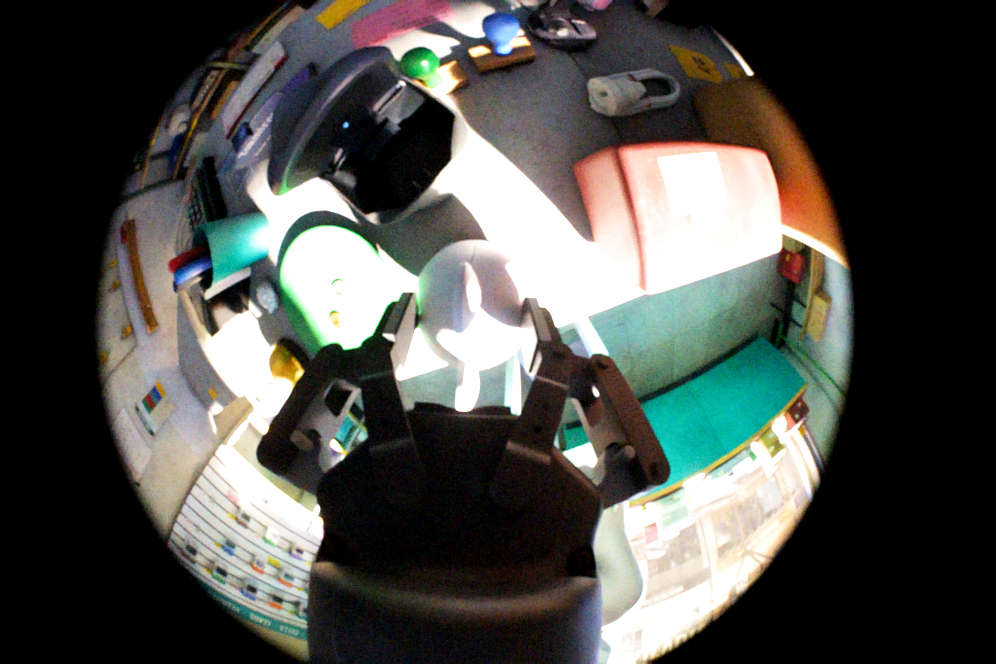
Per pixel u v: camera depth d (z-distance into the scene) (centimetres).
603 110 11.9
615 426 7.0
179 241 22.7
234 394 45.2
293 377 26.8
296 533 87.6
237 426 85.8
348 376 9.0
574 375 8.9
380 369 8.2
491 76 12.3
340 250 20.4
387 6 6.6
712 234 8.4
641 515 90.0
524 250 19.6
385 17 7.8
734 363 98.6
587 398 9.4
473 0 6.7
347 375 8.9
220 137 13.0
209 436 69.1
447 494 5.2
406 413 7.1
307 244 19.9
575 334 99.4
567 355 9.1
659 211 8.7
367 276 21.7
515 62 10.9
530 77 12.0
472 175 17.1
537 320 10.9
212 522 37.1
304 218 19.9
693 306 102.6
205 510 37.9
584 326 86.7
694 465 74.9
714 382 102.5
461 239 19.8
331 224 20.1
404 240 20.4
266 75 9.0
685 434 93.3
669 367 124.0
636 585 19.8
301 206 19.3
